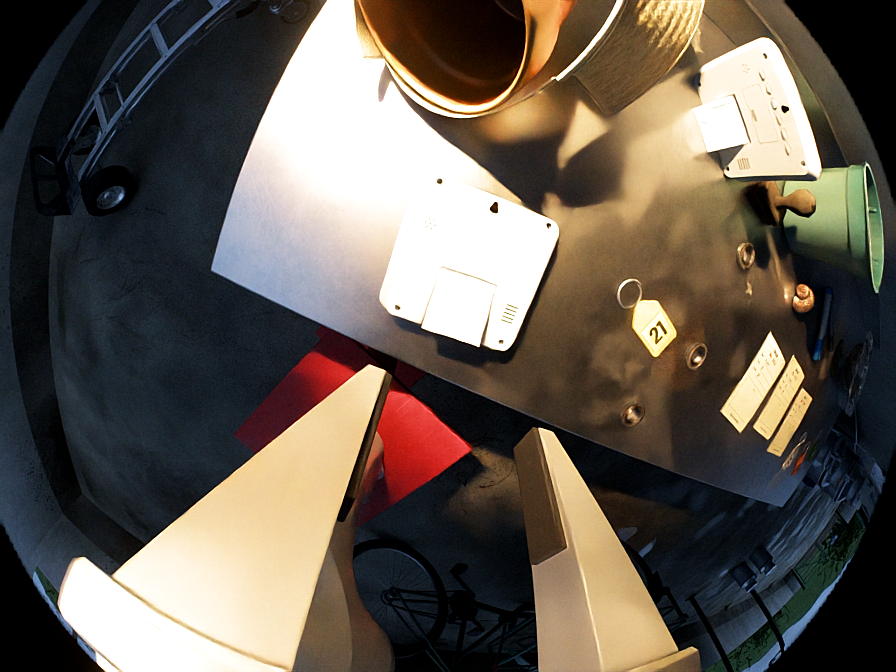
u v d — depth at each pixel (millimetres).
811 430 378
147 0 595
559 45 204
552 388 301
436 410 1285
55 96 482
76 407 1261
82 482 1491
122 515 1571
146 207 973
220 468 1370
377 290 265
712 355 299
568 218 251
